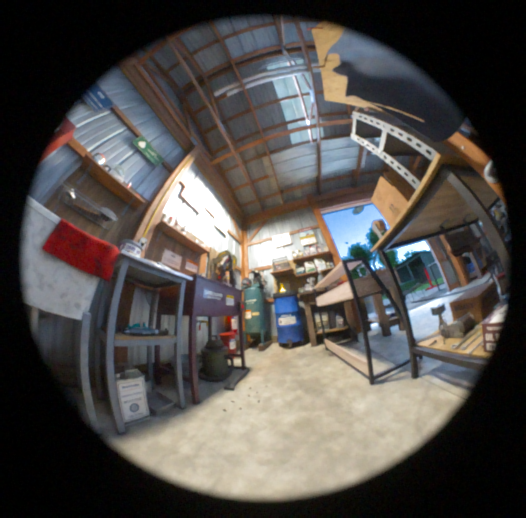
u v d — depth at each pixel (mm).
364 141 446
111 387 178
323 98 1635
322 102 1713
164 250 1165
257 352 1674
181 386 471
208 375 861
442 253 1614
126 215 789
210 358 927
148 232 911
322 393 532
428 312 1125
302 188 3409
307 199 3409
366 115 326
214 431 280
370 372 485
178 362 530
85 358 152
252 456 165
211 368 889
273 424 343
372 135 481
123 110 497
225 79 1339
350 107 1590
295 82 1385
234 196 3443
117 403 156
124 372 301
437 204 303
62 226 155
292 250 2719
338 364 870
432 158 167
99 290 531
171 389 566
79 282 221
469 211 278
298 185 3349
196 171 1983
